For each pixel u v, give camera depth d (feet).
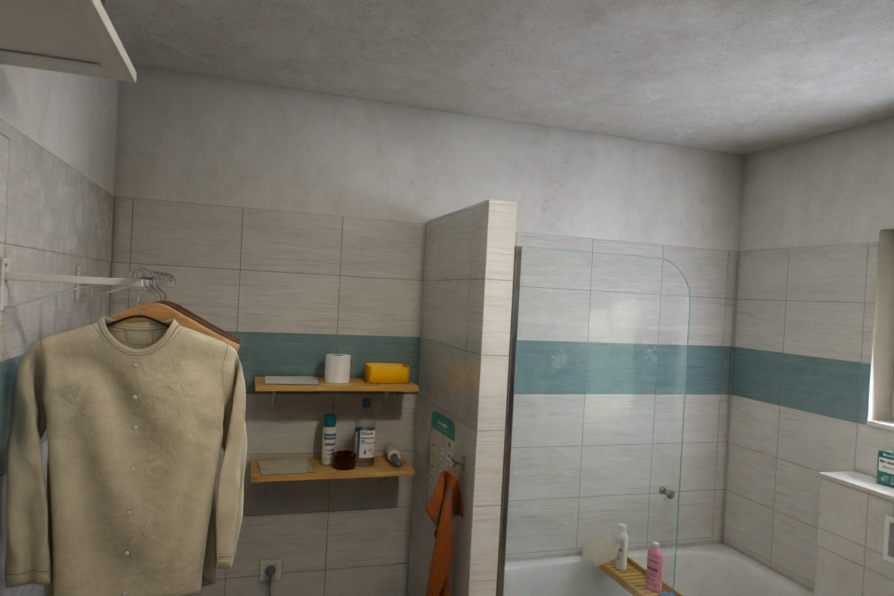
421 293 9.119
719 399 10.811
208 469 4.831
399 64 7.365
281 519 8.597
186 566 4.815
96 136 6.817
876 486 7.886
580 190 9.877
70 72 4.173
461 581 7.051
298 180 8.545
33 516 4.524
